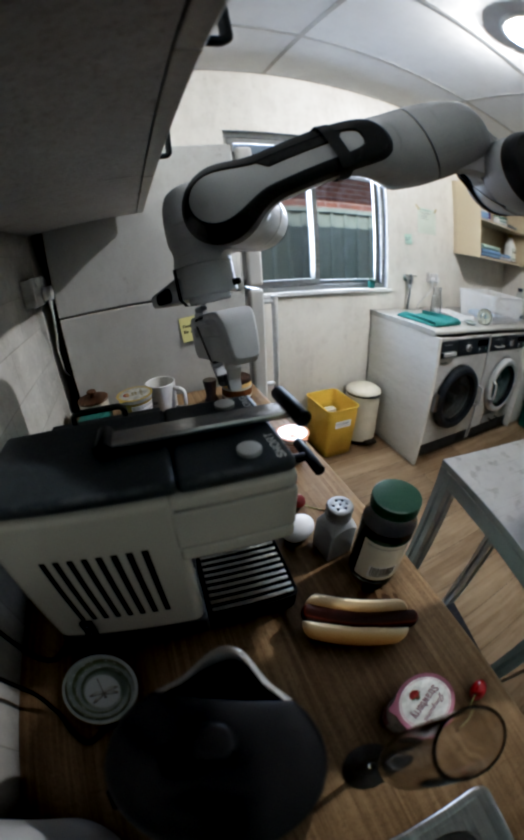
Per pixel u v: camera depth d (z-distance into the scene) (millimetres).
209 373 1052
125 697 287
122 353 956
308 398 2143
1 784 142
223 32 121
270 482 257
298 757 102
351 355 2156
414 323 1651
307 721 122
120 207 624
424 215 1740
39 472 267
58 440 313
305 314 1939
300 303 1897
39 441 316
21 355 630
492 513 431
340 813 140
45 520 236
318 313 1954
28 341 684
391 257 1861
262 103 1244
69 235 757
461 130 197
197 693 193
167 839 63
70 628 317
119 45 88
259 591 377
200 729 110
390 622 308
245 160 277
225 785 91
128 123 202
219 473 248
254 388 1018
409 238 1812
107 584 284
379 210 1726
